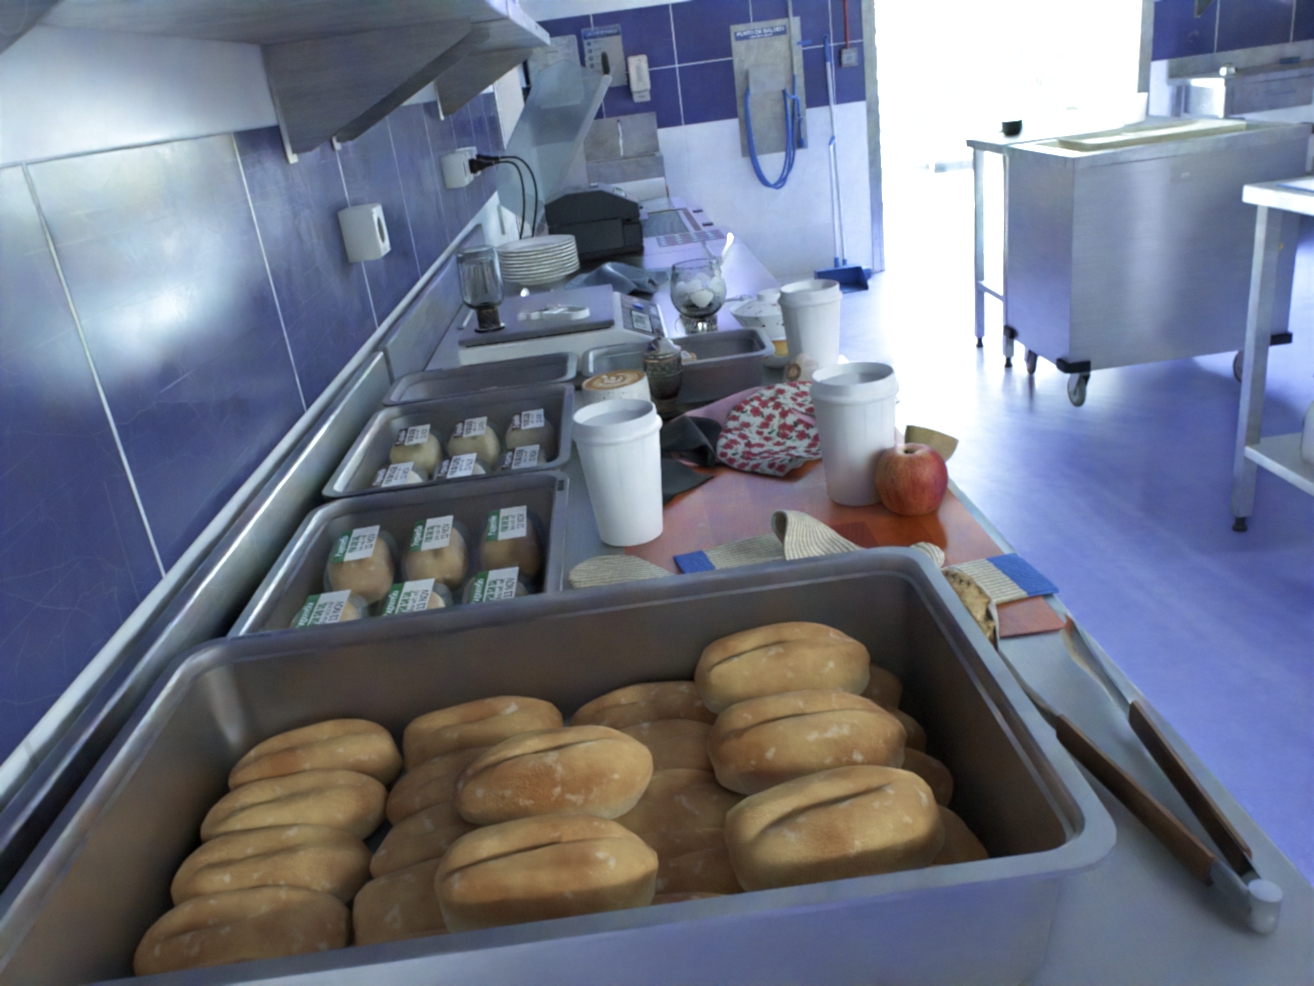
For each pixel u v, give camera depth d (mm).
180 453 911
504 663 743
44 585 685
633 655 745
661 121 6089
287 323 1243
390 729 754
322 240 1439
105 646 748
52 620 689
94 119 839
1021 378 4200
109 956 562
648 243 2820
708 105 6070
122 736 636
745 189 6259
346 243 1552
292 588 934
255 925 557
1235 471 2744
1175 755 615
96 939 555
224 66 1150
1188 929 527
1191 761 643
